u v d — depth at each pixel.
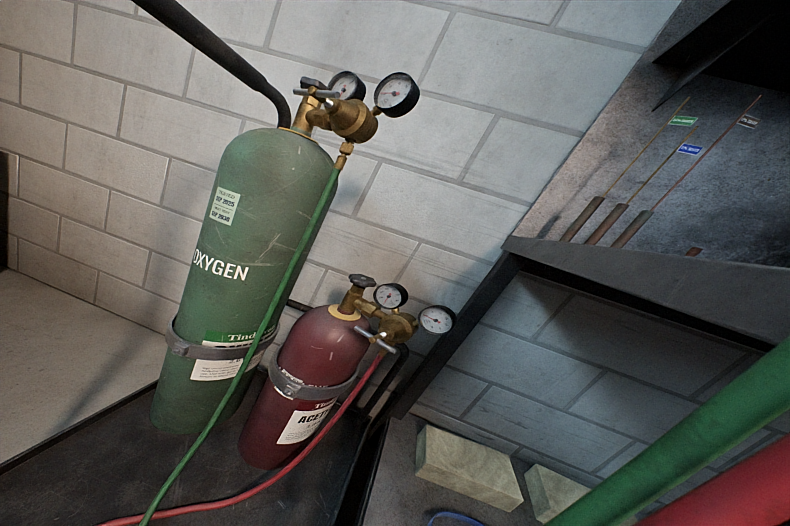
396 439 0.655
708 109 0.463
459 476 0.557
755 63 0.405
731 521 0.064
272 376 0.443
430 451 0.593
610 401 0.655
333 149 0.642
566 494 0.596
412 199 0.633
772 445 0.064
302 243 0.390
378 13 0.551
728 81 0.449
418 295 0.691
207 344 0.439
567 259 0.299
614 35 0.482
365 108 0.312
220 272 0.389
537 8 0.494
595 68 0.499
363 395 0.814
